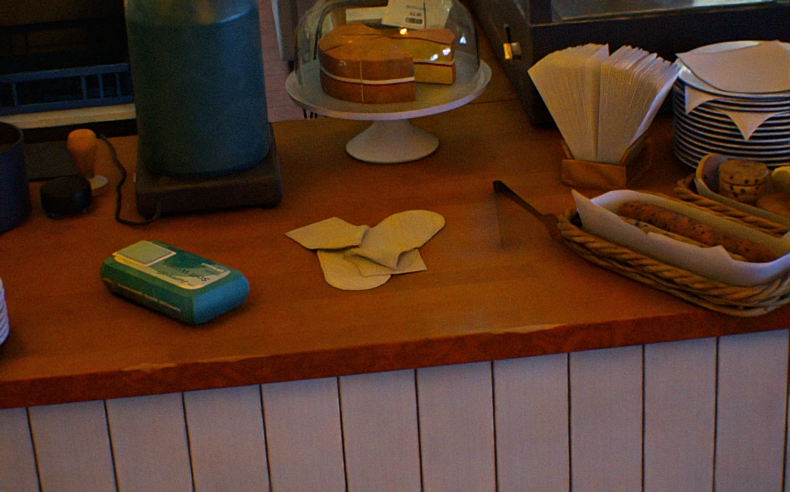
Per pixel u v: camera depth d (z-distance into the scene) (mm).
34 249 2451
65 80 4406
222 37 2443
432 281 2288
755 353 2262
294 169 2659
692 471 2322
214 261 2282
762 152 2462
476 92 2592
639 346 2240
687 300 2185
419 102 2583
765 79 2523
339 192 2569
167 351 2155
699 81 2513
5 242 2478
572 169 2531
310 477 2265
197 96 2463
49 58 4555
